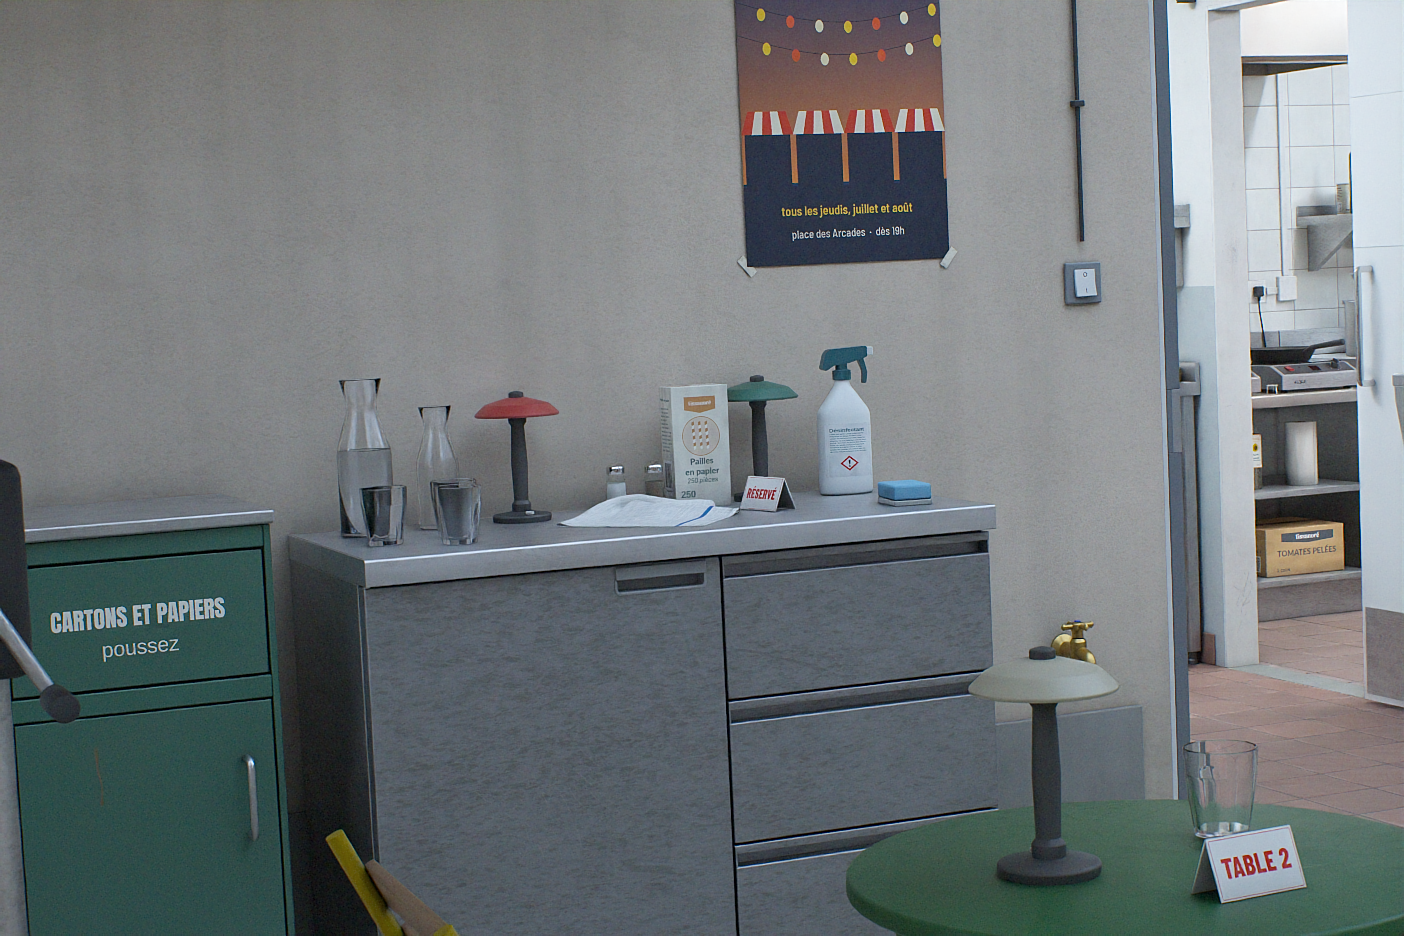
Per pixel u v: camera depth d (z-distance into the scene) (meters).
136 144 4.138
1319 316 9.425
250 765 3.823
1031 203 4.802
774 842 4.135
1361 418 7.058
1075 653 4.819
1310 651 8.099
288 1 4.223
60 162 4.092
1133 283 4.901
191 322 4.191
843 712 4.171
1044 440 4.843
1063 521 4.870
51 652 3.735
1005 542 4.823
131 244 4.145
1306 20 8.367
